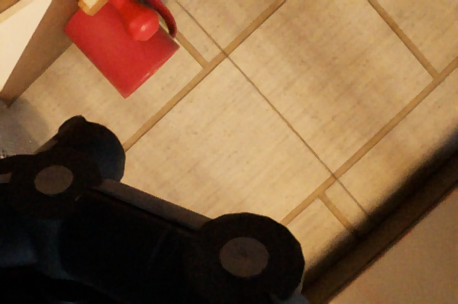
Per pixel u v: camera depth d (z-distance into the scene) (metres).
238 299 0.085
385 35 0.754
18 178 0.107
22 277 0.120
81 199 0.101
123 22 0.599
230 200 0.795
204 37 0.778
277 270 0.088
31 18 0.507
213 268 0.089
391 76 0.758
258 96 0.778
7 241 0.103
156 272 0.093
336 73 0.765
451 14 0.742
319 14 0.760
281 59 0.771
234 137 0.787
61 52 0.778
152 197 0.103
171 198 0.803
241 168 0.790
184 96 0.788
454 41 0.745
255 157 0.786
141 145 0.800
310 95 0.771
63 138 0.146
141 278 0.094
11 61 0.576
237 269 0.088
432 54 0.749
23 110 0.812
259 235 0.093
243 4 0.769
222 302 0.085
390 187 0.772
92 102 0.801
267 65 0.773
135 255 0.094
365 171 0.773
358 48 0.759
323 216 0.785
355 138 0.771
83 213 0.100
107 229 0.097
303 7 0.761
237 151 0.788
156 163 0.800
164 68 0.787
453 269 0.688
